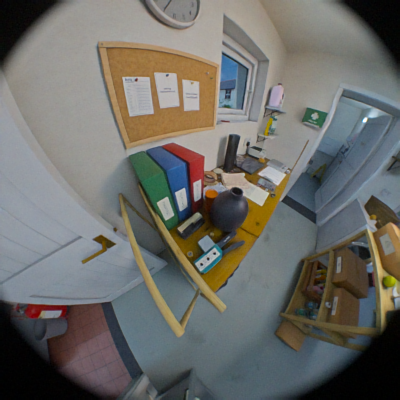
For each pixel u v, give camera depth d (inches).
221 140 31.52
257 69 28.07
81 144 10.20
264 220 20.69
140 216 23.52
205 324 23.16
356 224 21.37
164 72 11.66
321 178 84.59
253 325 21.28
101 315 19.62
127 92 10.48
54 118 6.18
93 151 11.90
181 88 14.91
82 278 12.54
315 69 21.47
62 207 7.02
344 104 45.36
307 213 59.22
